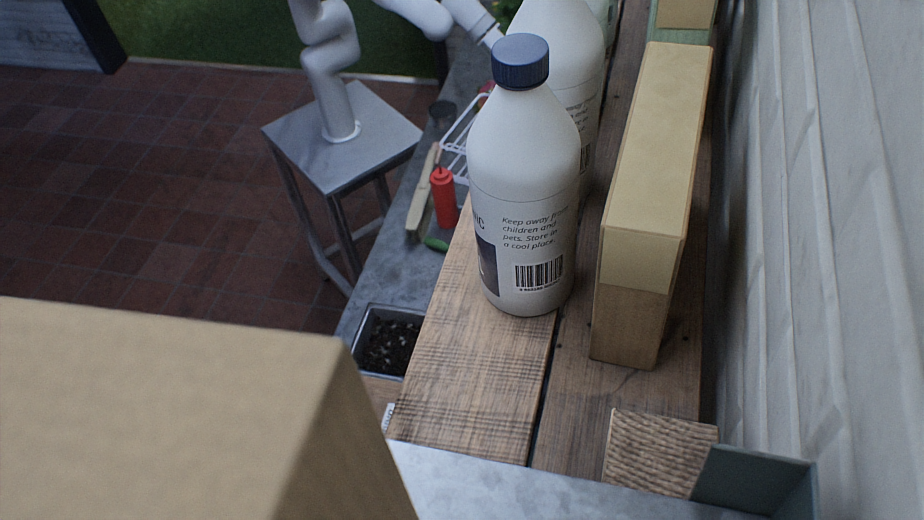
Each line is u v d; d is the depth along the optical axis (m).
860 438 0.251
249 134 3.516
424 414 0.565
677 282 0.625
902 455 0.214
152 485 0.139
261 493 0.136
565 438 0.540
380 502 0.198
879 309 0.250
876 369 0.244
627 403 0.554
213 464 0.141
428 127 1.996
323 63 1.939
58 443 0.148
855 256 0.285
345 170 2.064
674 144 0.494
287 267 2.906
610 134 0.763
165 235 3.105
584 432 0.541
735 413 0.502
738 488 0.266
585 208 0.696
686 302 0.610
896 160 0.254
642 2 0.927
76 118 3.754
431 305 0.636
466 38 2.273
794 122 0.435
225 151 3.448
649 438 0.450
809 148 0.385
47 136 3.673
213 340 0.161
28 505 0.139
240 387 0.152
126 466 0.143
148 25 4.351
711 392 0.636
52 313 0.172
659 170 0.478
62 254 3.088
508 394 0.569
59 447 0.147
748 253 0.537
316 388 0.151
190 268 2.958
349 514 0.173
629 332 0.534
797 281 0.370
